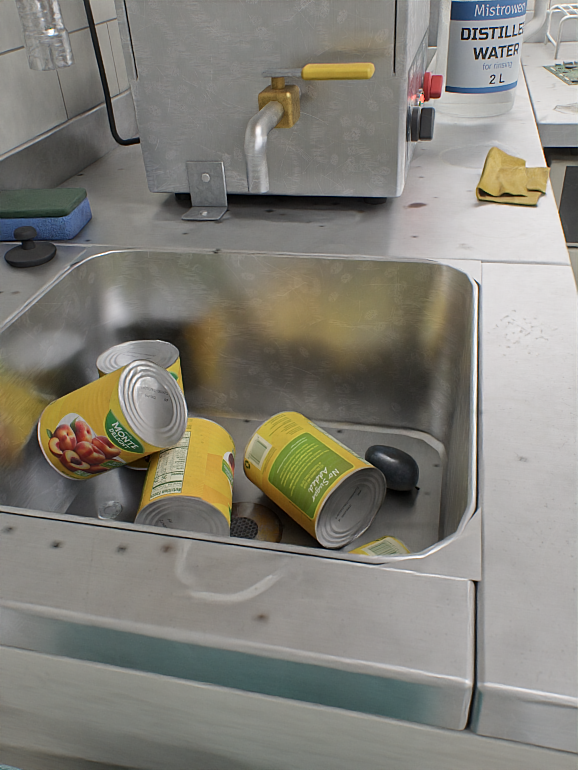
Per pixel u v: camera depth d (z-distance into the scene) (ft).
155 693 1.047
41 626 1.012
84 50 2.807
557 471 1.168
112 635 0.980
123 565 1.053
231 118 2.161
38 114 2.539
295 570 1.025
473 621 0.939
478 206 2.221
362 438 2.222
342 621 0.946
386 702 0.917
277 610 0.967
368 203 2.299
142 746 1.161
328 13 1.929
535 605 0.948
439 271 1.897
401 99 2.017
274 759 1.080
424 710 0.907
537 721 0.863
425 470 2.077
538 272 1.800
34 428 1.873
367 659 0.895
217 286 2.102
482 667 0.878
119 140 2.950
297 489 1.767
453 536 1.064
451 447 1.950
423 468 2.085
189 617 0.966
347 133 2.105
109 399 1.728
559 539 1.044
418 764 0.988
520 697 0.847
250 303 2.108
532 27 3.140
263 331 2.152
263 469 1.868
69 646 1.026
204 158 2.257
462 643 0.906
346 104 2.057
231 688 0.997
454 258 1.905
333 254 1.980
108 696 1.088
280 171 2.222
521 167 2.387
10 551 1.091
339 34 1.953
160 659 0.987
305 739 1.022
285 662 0.918
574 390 1.358
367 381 2.163
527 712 0.857
